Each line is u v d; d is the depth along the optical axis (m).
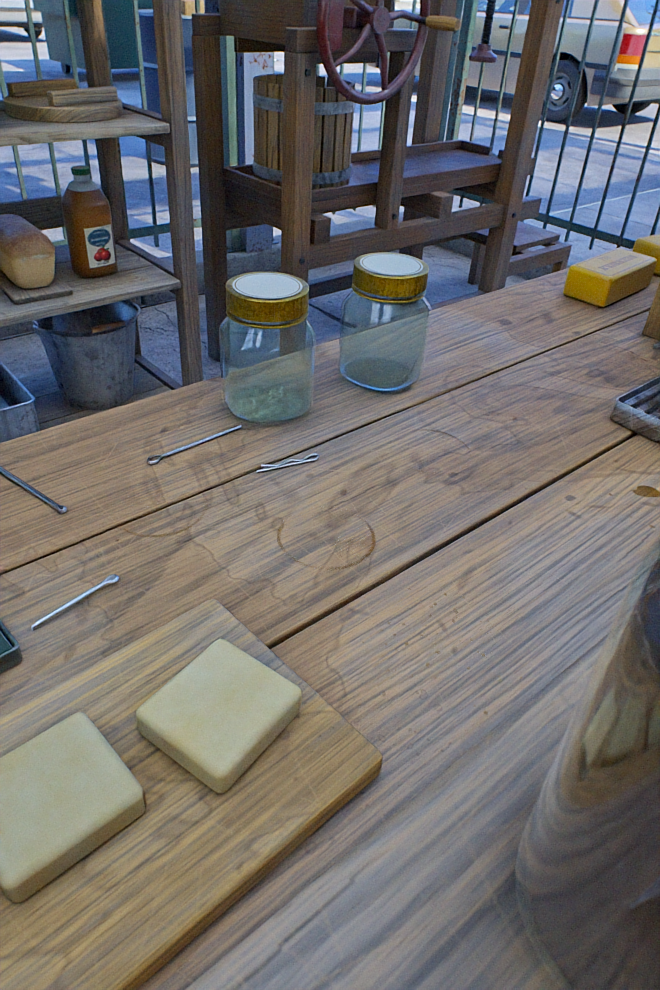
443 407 0.597
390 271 0.563
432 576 0.428
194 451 0.523
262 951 0.162
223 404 0.582
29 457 0.505
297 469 0.511
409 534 0.458
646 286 0.862
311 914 0.168
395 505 0.482
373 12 1.718
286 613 0.396
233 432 0.547
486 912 0.171
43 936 0.245
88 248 1.717
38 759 0.280
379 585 0.428
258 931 0.165
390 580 0.424
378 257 0.589
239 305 0.508
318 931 0.166
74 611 0.389
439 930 0.167
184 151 1.629
